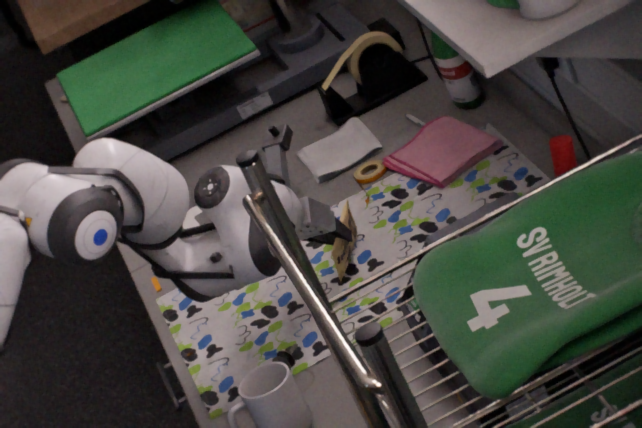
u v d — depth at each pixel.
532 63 2.996
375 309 2.793
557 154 2.214
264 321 2.894
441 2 2.218
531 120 3.108
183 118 3.574
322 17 3.742
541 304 1.797
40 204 2.308
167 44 3.621
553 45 2.112
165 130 3.559
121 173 2.372
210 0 3.734
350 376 2.050
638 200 1.898
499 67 2.034
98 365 4.664
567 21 2.038
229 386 2.772
